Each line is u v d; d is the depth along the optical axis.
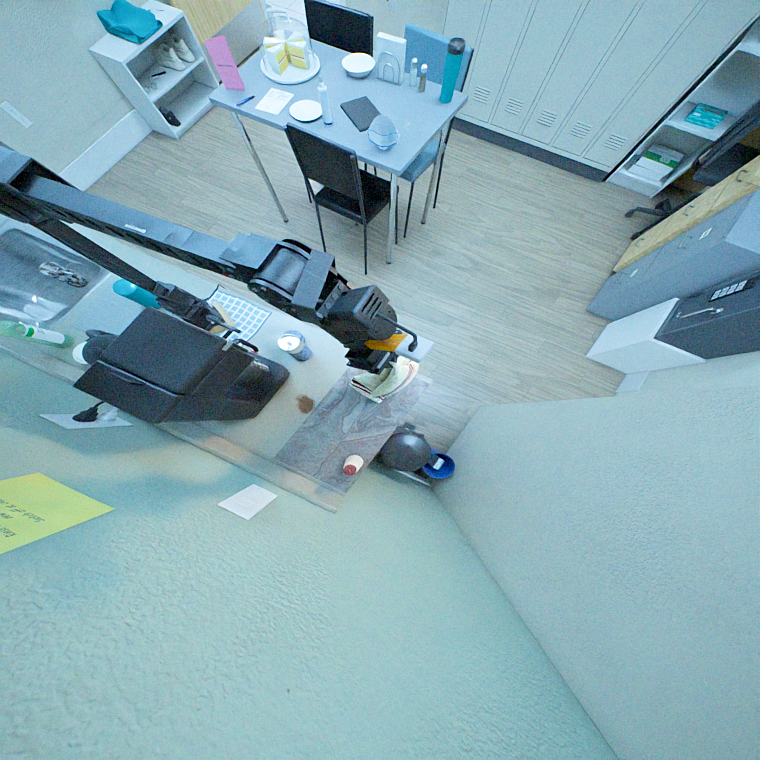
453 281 1.784
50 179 0.249
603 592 0.428
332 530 0.524
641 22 1.230
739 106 1.473
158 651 0.215
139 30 1.553
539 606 0.501
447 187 1.903
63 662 0.185
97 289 0.792
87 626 0.210
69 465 0.377
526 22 1.370
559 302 1.759
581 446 0.686
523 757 0.261
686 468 0.446
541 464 0.774
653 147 1.731
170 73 1.766
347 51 1.203
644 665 0.337
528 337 1.720
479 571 0.643
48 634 0.196
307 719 0.215
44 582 0.226
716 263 1.135
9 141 1.533
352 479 0.701
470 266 1.802
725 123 1.505
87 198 0.228
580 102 1.559
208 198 1.889
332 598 0.352
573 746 0.297
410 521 0.770
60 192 0.229
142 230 0.224
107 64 1.590
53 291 0.974
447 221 1.858
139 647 0.212
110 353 0.411
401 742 0.228
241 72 1.142
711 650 0.301
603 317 1.741
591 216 1.865
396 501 0.901
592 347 1.700
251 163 1.937
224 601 0.281
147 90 1.743
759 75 1.357
